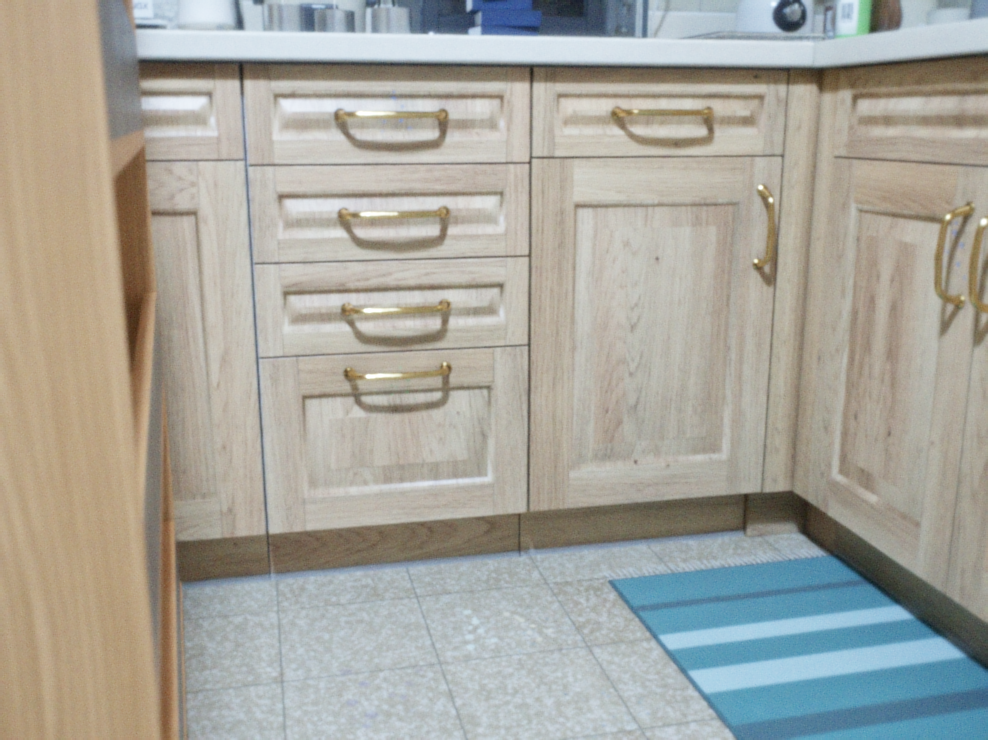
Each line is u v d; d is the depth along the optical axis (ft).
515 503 6.013
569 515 6.347
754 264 5.988
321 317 5.524
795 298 6.112
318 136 5.294
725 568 6.120
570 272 5.762
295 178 5.312
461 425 5.831
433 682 4.916
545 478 6.019
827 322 5.894
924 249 5.007
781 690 4.810
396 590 5.878
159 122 5.122
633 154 5.686
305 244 5.401
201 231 5.270
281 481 5.668
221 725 4.566
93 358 2.030
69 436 2.051
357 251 5.470
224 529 5.658
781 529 6.664
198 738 4.470
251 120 5.198
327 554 6.052
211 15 5.271
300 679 4.942
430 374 5.571
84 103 1.923
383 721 4.597
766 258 5.874
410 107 5.370
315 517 5.760
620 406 6.025
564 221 5.686
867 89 5.390
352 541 6.068
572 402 5.966
